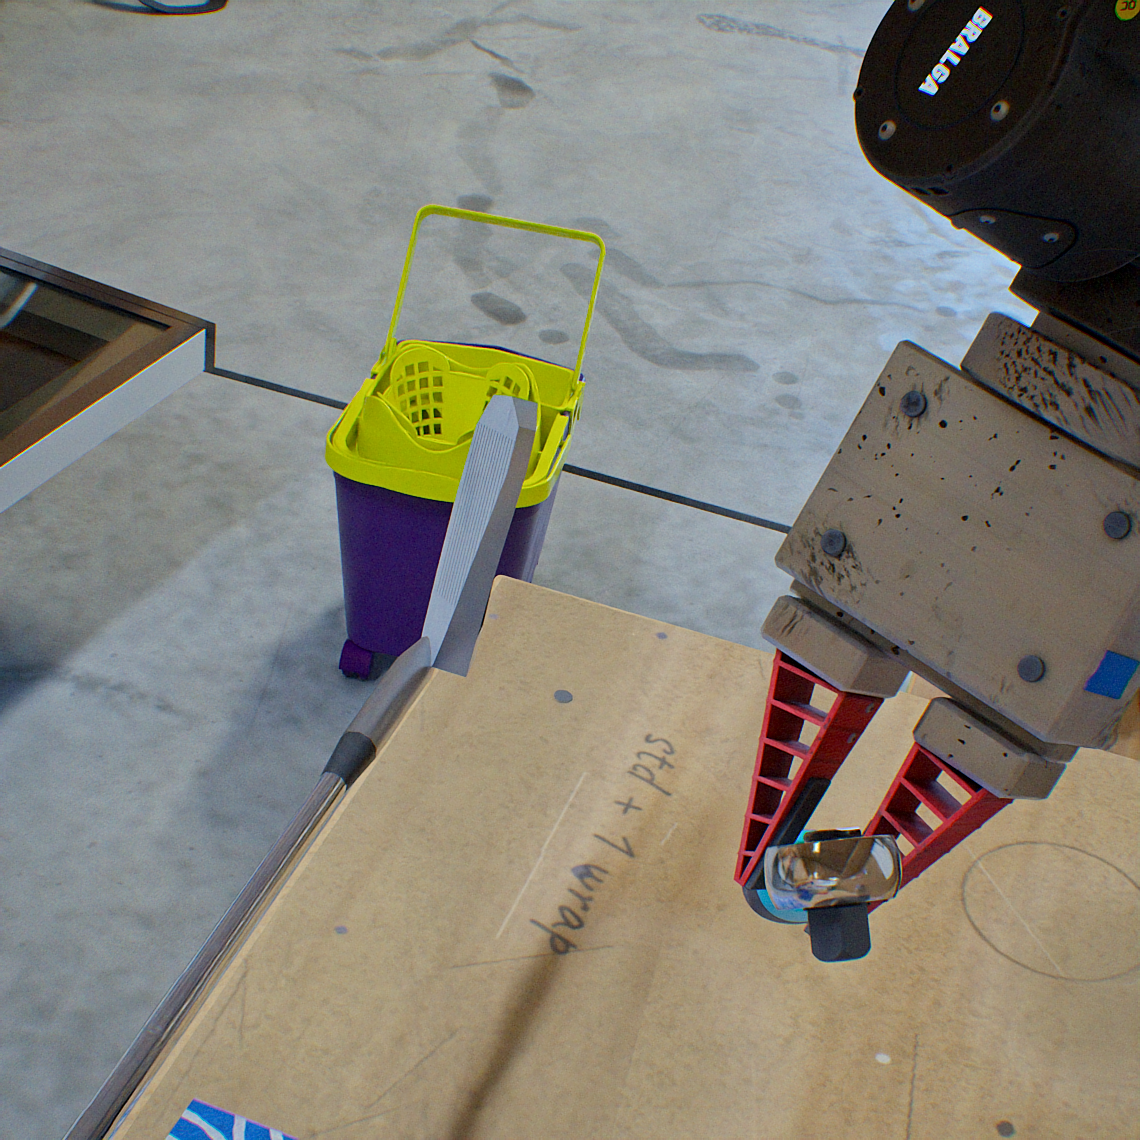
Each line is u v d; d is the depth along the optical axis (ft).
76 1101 6.140
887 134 1.491
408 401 7.568
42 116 11.532
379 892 2.716
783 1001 2.636
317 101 12.043
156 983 6.552
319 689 7.798
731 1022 2.598
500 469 2.344
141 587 8.178
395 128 11.847
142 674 7.756
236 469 8.906
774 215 11.454
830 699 3.139
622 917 2.727
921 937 2.753
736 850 2.852
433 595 2.496
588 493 9.042
